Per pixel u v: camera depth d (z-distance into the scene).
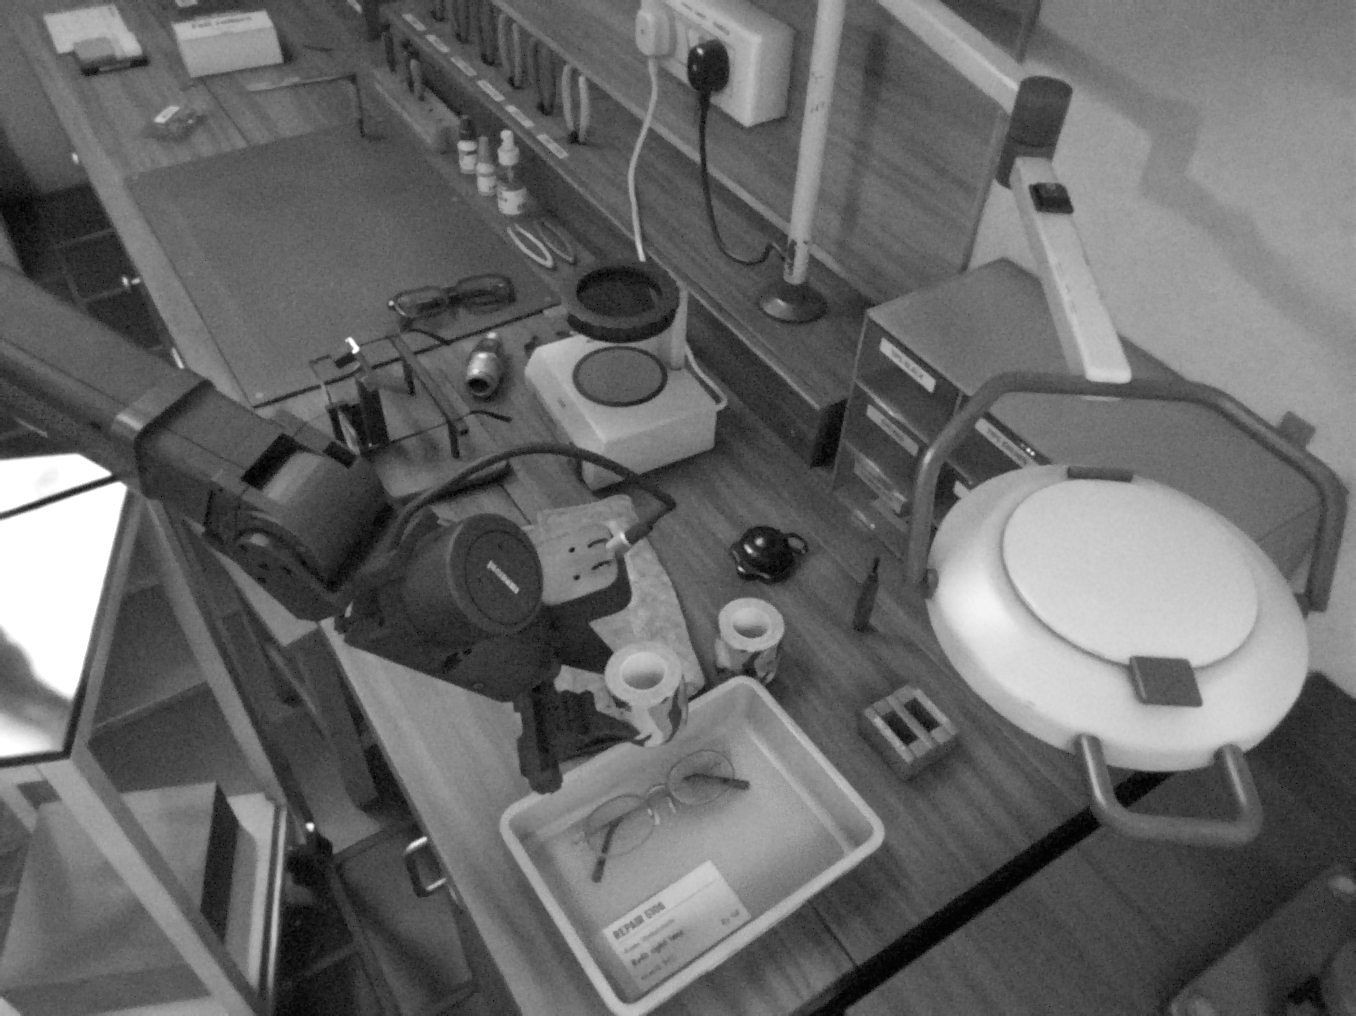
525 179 1.255
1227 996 0.599
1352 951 0.542
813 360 0.993
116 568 0.891
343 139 1.389
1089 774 0.413
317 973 1.441
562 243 1.245
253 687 1.752
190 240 1.217
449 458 0.966
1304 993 0.571
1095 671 0.431
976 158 0.860
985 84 0.661
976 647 0.451
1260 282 0.709
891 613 0.880
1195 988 0.601
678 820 0.742
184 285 1.158
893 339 0.869
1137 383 0.501
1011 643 0.444
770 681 0.830
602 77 1.330
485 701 0.809
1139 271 0.786
